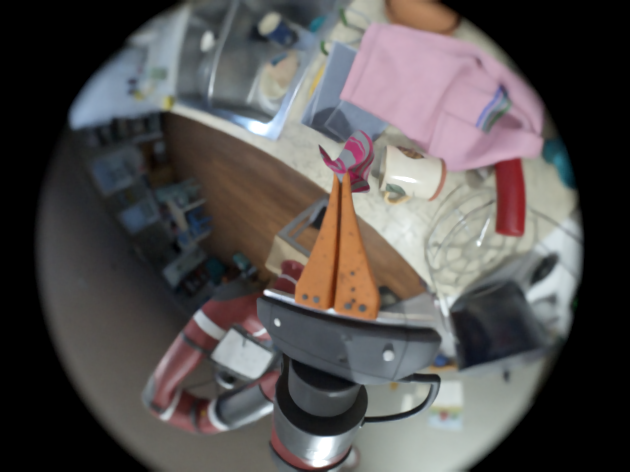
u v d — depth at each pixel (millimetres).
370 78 96
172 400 94
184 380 736
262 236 2069
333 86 118
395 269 1350
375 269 1485
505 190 63
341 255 73
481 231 164
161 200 1381
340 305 67
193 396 147
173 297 3260
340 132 185
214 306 278
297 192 1328
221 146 1302
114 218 1392
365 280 63
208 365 1542
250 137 290
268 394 152
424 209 226
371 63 76
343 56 75
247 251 2643
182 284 3682
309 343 68
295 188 1308
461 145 108
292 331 75
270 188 1435
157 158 1890
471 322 195
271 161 1212
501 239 133
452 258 241
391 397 704
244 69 209
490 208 129
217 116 265
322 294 73
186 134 1357
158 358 684
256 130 268
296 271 626
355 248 70
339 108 148
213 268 3685
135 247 1350
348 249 72
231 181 1624
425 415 334
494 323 122
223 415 116
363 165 113
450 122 96
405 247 301
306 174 306
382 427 475
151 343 773
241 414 122
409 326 52
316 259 80
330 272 75
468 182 140
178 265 4412
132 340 511
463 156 114
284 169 1218
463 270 230
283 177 1281
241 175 1485
